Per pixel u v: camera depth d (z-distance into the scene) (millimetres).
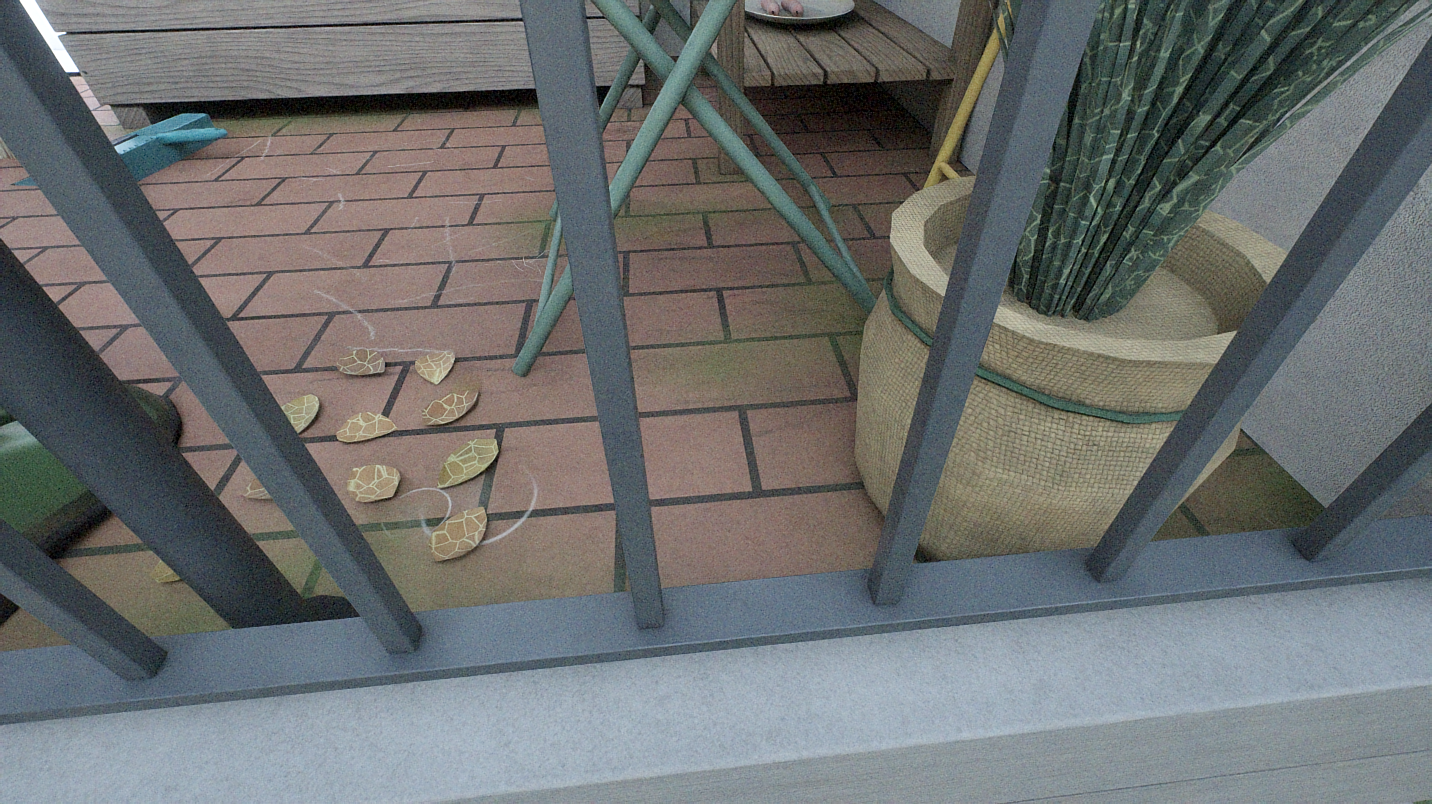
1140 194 340
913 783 364
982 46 995
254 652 277
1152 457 353
